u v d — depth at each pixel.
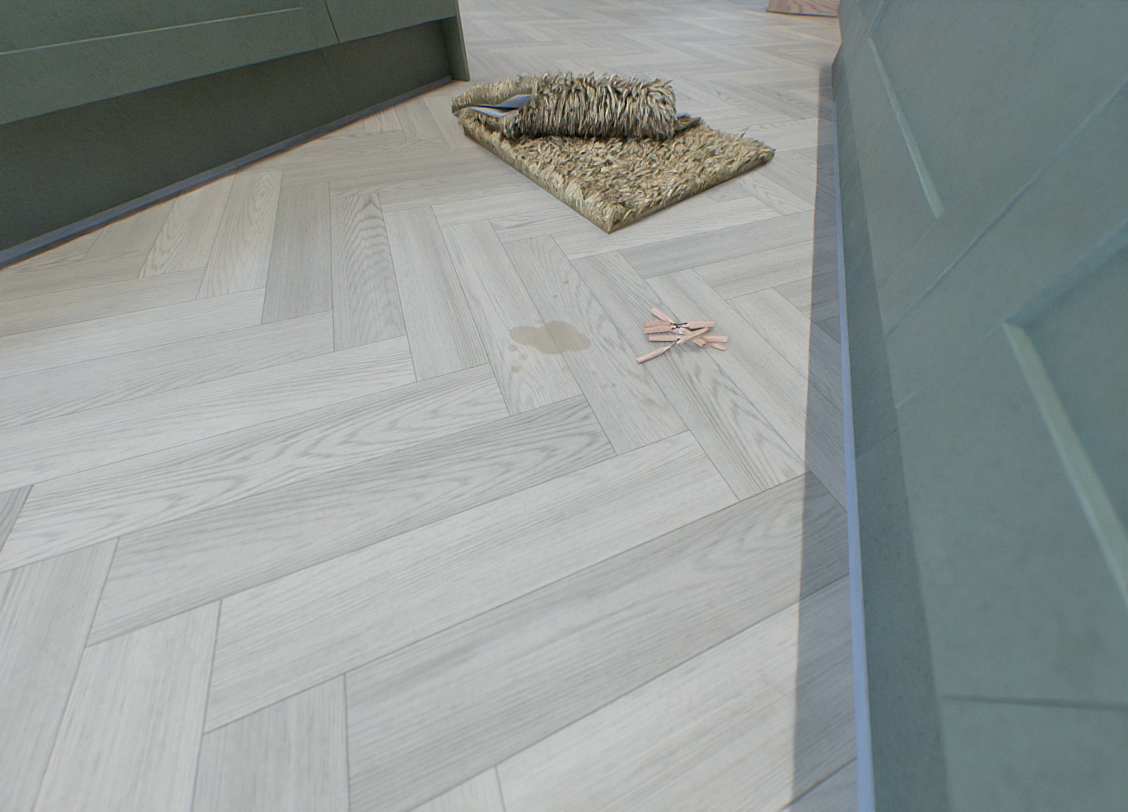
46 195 0.576
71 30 0.518
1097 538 0.112
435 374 0.440
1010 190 0.196
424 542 0.322
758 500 0.352
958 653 0.140
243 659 0.269
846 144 0.821
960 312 0.201
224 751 0.240
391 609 0.291
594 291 0.545
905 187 0.318
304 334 0.477
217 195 0.702
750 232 0.660
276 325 0.486
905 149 0.345
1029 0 0.250
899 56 0.482
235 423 0.392
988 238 0.199
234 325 0.484
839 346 0.485
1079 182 0.158
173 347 0.458
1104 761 0.095
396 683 0.263
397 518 0.334
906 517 0.276
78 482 0.349
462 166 0.807
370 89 0.990
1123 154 0.144
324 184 0.740
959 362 0.190
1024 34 0.243
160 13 0.586
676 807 0.229
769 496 0.355
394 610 0.290
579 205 0.668
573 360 0.459
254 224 0.640
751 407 0.420
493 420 0.402
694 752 0.244
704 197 0.741
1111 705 0.098
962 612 0.144
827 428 0.405
